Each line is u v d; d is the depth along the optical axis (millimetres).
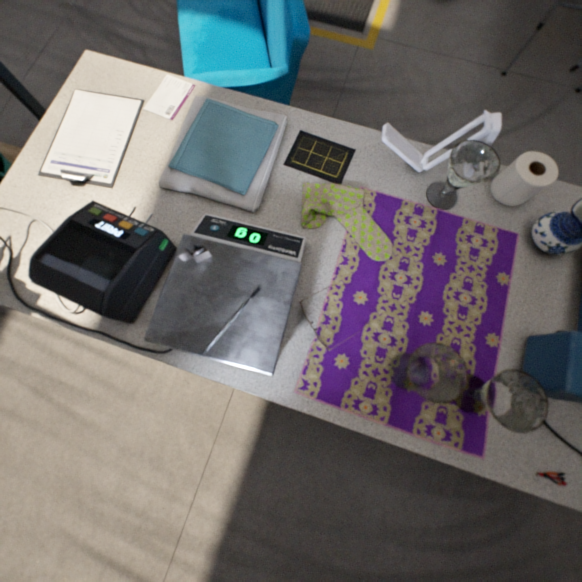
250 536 1427
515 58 1957
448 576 1388
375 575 1390
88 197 848
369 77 2067
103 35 2160
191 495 1469
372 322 761
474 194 848
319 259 803
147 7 2223
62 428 1542
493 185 839
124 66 957
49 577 1391
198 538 1426
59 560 1407
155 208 839
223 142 851
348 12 2215
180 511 1453
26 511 1454
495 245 810
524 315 766
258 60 1503
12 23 2188
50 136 896
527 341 736
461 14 2202
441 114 1994
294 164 869
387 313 767
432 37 2151
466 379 585
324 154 877
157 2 2234
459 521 1440
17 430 1540
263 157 847
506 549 1412
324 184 852
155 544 1421
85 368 1612
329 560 1404
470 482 1479
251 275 690
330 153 877
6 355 1629
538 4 2224
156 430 1538
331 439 1527
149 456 1510
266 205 841
